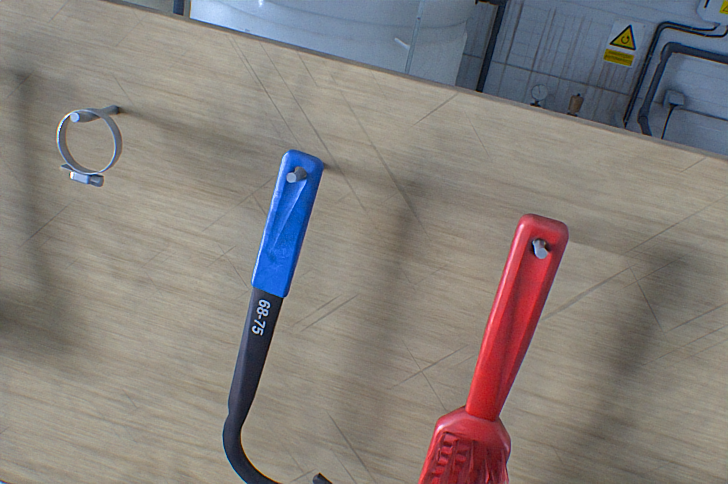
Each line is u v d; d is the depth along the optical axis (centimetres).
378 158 49.5
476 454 52.3
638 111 327.4
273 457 62.5
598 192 47.1
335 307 55.0
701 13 295.4
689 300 48.7
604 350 51.6
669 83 319.8
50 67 52.1
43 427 67.2
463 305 52.6
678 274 48.2
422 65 253.6
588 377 52.8
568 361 52.6
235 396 55.8
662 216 46.9
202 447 63.9
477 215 49.6
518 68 331.3
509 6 321.3
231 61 49.0
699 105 320.8
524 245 45.4
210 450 63.8
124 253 57.3
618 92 326.5
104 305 59.8
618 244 48.2
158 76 50.6
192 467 65.1
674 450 53.6
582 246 48.8
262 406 60.5
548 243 45.1
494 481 51.5
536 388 54.1
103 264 58.2
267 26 240.4
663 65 309.8
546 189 47.8
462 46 272.2
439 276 52.1
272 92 49.2
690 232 46.9
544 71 329.2
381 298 53.9
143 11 48.9
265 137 50.7
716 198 45.7
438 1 244.2
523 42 326.2
